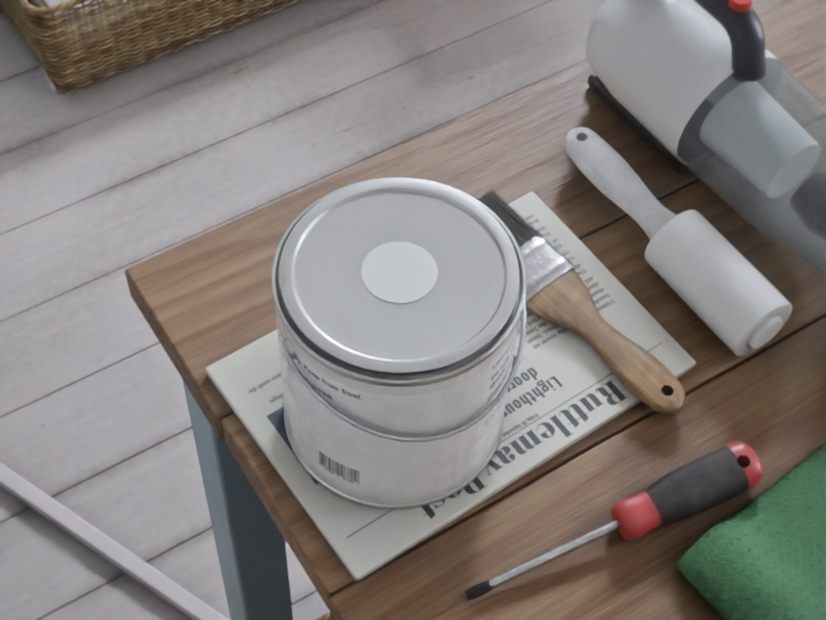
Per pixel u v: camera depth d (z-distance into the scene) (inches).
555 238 39.98
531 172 41.78
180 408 71.01
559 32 88.23
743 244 40.44
